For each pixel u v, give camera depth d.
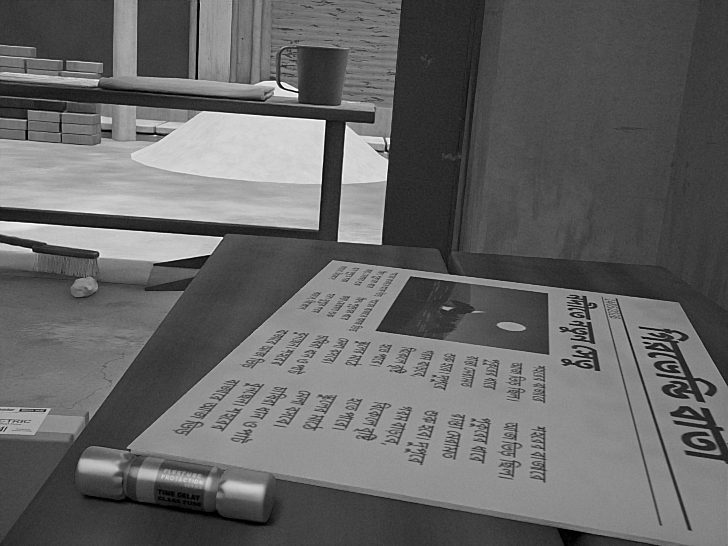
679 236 0.627
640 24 0.626
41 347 1.582
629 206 0.659
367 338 0.381
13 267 2.098
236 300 0.430
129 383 0.317
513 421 0.304
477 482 0.257
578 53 0.631
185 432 0.276
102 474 0.231
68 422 0.988
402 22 0.755
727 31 0.571
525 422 0.304
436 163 0.786
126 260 2.243
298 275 0.487
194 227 2.060
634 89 0.638
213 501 0.227
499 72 0.635
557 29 0.627
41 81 1.879
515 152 0.650
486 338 0.393
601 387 0.343
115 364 1.527
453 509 0.245
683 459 0.284
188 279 2.002
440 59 0.763
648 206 0.659
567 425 0.304
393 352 0.365
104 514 0.229
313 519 0.234
